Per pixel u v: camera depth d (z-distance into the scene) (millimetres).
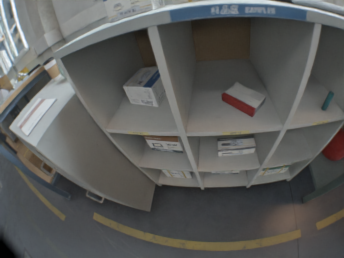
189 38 473
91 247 362
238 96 382
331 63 329
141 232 505
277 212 505
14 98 360
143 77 433
